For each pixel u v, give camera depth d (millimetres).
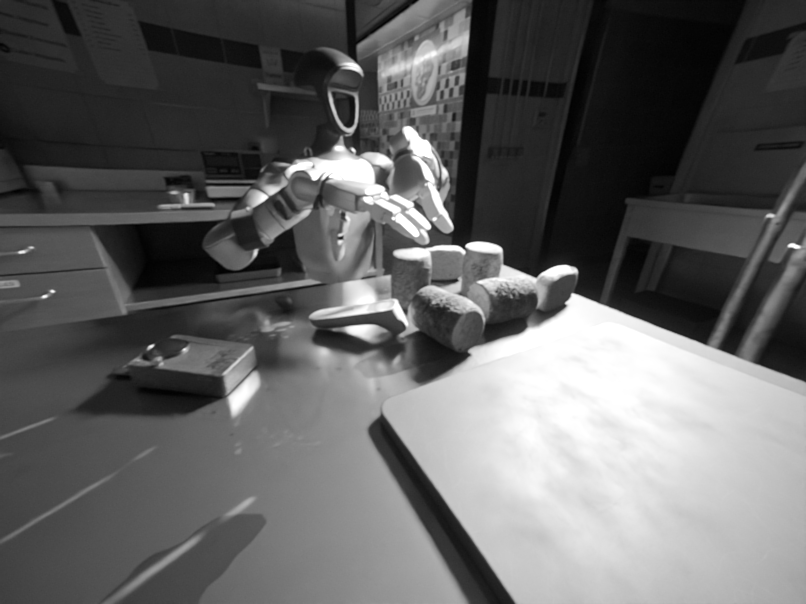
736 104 1980
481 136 2637
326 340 493
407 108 5462
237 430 337
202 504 271
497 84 2556
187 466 301
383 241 4669
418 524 257
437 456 293
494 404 353
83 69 1650
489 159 2758
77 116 1689
